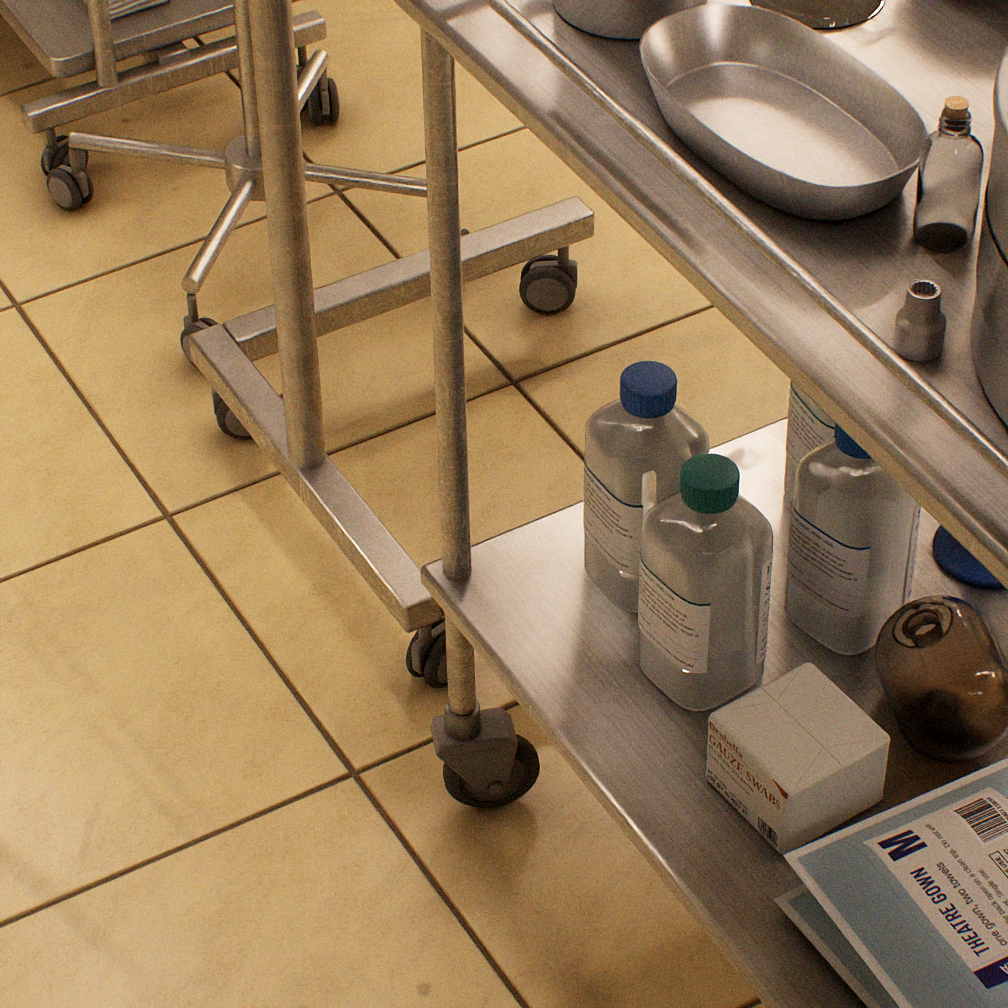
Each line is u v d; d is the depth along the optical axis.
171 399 2.961
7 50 3.500
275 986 2.360
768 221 1.703
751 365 2.986
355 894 2.437
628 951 2.382
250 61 3.002
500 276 3.115
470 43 1.863
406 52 3.472
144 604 2.722
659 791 2.122
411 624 2.534
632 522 2.198
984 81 1.819
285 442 2.696
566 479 2.851
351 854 2.472
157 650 2.673
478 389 2.964
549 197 3.228
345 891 2.440
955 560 2.298
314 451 2.654
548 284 3.022
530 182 3.252
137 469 2.878
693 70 1.827
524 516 2.810
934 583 2.291
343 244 3.166
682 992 2.347
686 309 3.063
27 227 3.206
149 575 2.754
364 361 3.004
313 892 2.439
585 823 2.495
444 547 2.286
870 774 2.072
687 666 2.149
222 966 2.377
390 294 2.891
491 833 2.488
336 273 3.125
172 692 2.630
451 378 2.156
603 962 2.374
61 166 3.206
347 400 2.954
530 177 3.260
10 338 3.047
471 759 2.443
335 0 3.572
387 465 2.873
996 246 1.508
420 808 2.513
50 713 2.612
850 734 2.061
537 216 2.972
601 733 2.170
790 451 2.333
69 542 2.793
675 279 3.105
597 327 3.042
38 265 3.149
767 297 1.645
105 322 3.066
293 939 2.399
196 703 2.619
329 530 2.635
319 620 2.701
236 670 2.651
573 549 2.331
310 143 3.323
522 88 1.820
